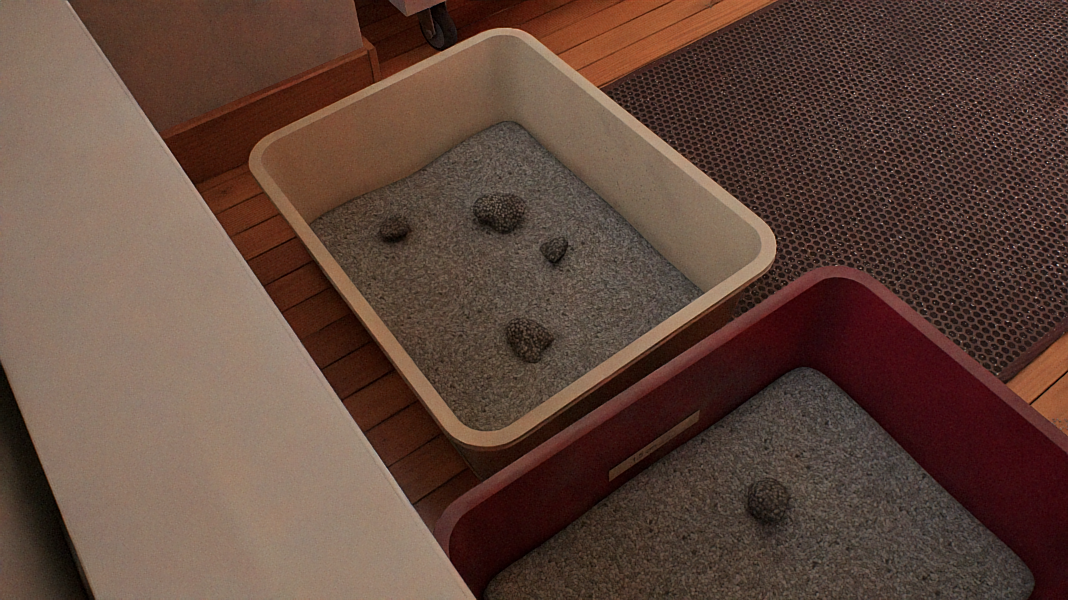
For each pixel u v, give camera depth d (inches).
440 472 33.55
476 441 26.67
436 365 34.25
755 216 31.84
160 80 39.35
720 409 31.94
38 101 12.42
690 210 34.33
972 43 50.05
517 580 28.60
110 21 36.15
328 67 44.18
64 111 12.27
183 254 10.49
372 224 39.11
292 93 43.78
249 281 10.20
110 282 10.22
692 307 29.42
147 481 8.56
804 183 42.94
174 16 37.74
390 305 36.31
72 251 10.55
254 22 40.34
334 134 37.40
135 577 7.95
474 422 32.63
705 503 30.14
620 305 35.71
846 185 42.80
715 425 32.20
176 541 8.16
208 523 8.27
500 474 25.54
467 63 39.55
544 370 33.71
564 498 28.48
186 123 41.47
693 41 51.22
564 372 33.66
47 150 11.74
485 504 25.24
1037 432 26.06
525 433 26.84
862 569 28.35
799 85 47.86
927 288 38.55
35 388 9.28
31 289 10.17
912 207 41.76
